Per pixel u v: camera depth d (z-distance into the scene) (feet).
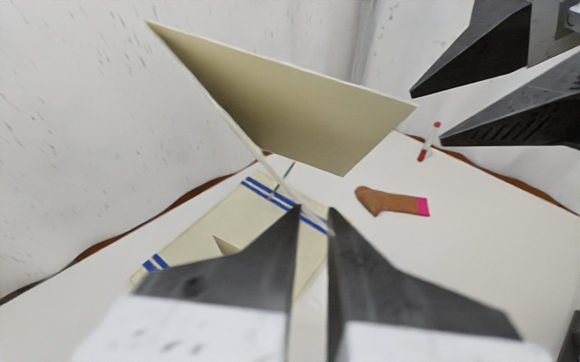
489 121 0.331
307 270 1.687
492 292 1.543
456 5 1.836
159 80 1.590
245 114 0.488
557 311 1.453
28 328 1.521
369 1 2.198
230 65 0.316
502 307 1.481
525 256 1.695
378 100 0.271
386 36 2.372
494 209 1.978
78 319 1.544
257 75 0.316
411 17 2.165
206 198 2.204
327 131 0.417
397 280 0.202
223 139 2.104
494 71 0.450
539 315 1.443
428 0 2.014
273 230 0.273
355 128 0.364
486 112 0.341
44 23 1.119
